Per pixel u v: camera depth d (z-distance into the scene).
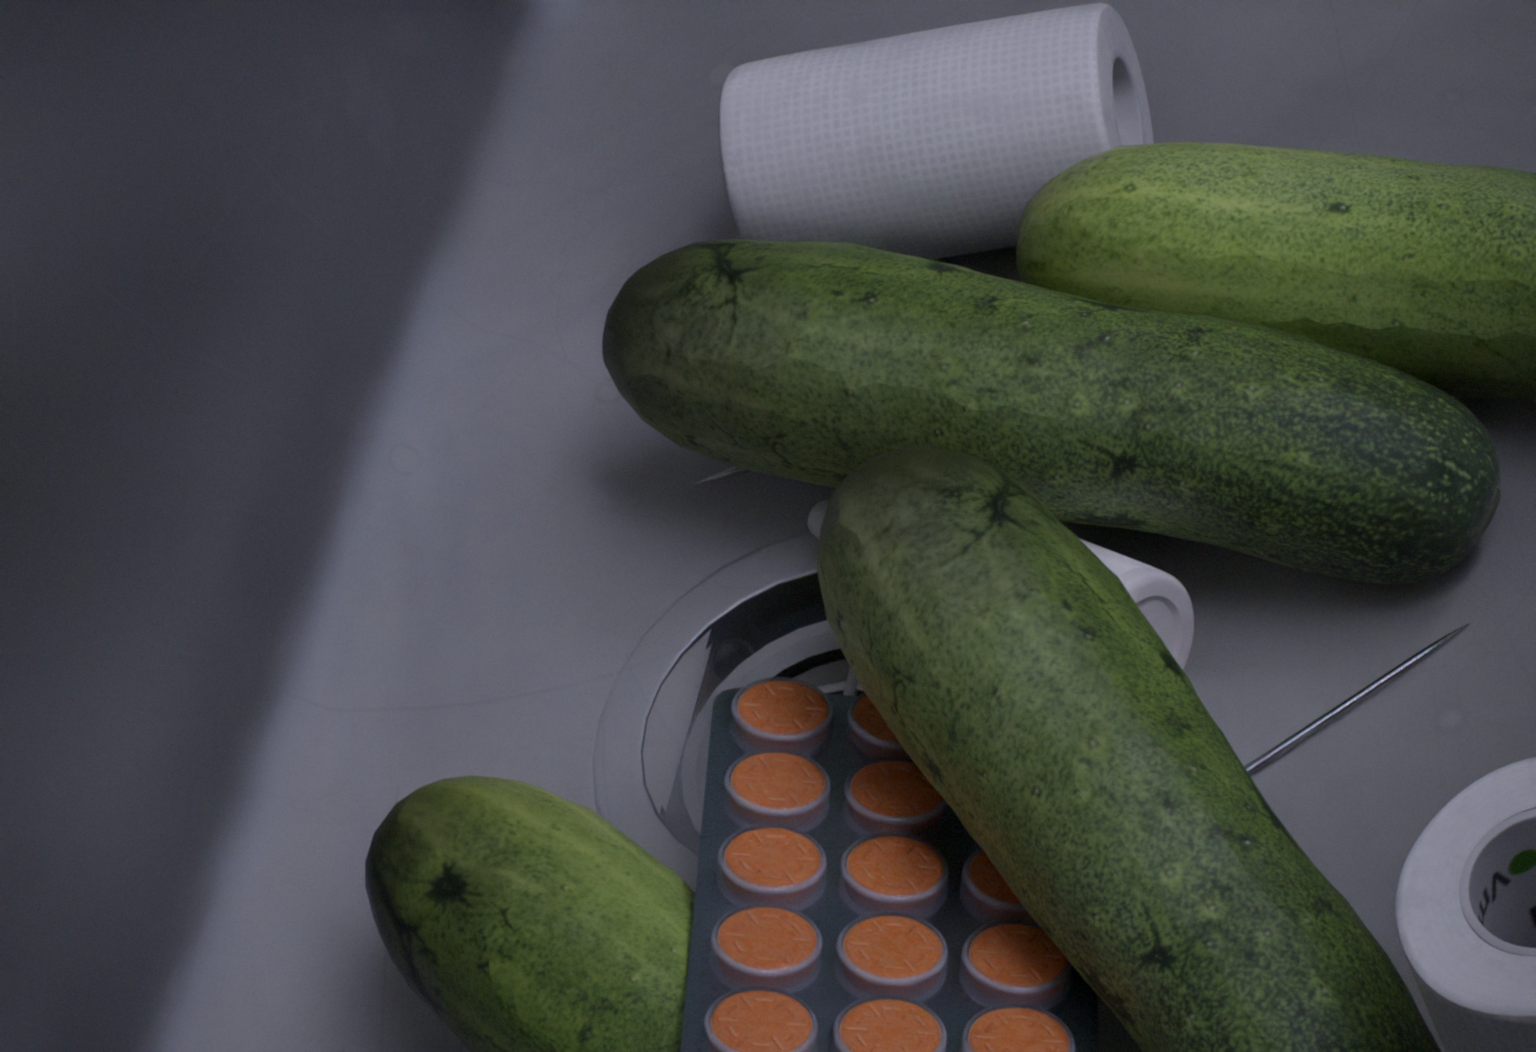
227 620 0.701
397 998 0.666
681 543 0.714
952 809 0.632
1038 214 0.674
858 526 0.614
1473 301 0.639
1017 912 0.605
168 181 0.693
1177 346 0.638
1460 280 0.639
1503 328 0.638
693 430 0.682
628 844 0.628
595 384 0.745
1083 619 0.590
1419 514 0.625
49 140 0.659
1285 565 0.644
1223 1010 0.554
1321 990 0.552
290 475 0.724
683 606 0.703
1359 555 0.631
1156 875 0.564
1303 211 0.650
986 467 0.622
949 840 0.625
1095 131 0.691
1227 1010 0.553
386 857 0.630
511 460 0.738
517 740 0.695
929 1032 0.578
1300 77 0.732
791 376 0.661
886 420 0.654
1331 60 0.732
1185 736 0.578
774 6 0.793
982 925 0.607
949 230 0.709
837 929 0.604
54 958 0.647
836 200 0.709
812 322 0.660
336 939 0.677
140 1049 0.661
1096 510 0.647
